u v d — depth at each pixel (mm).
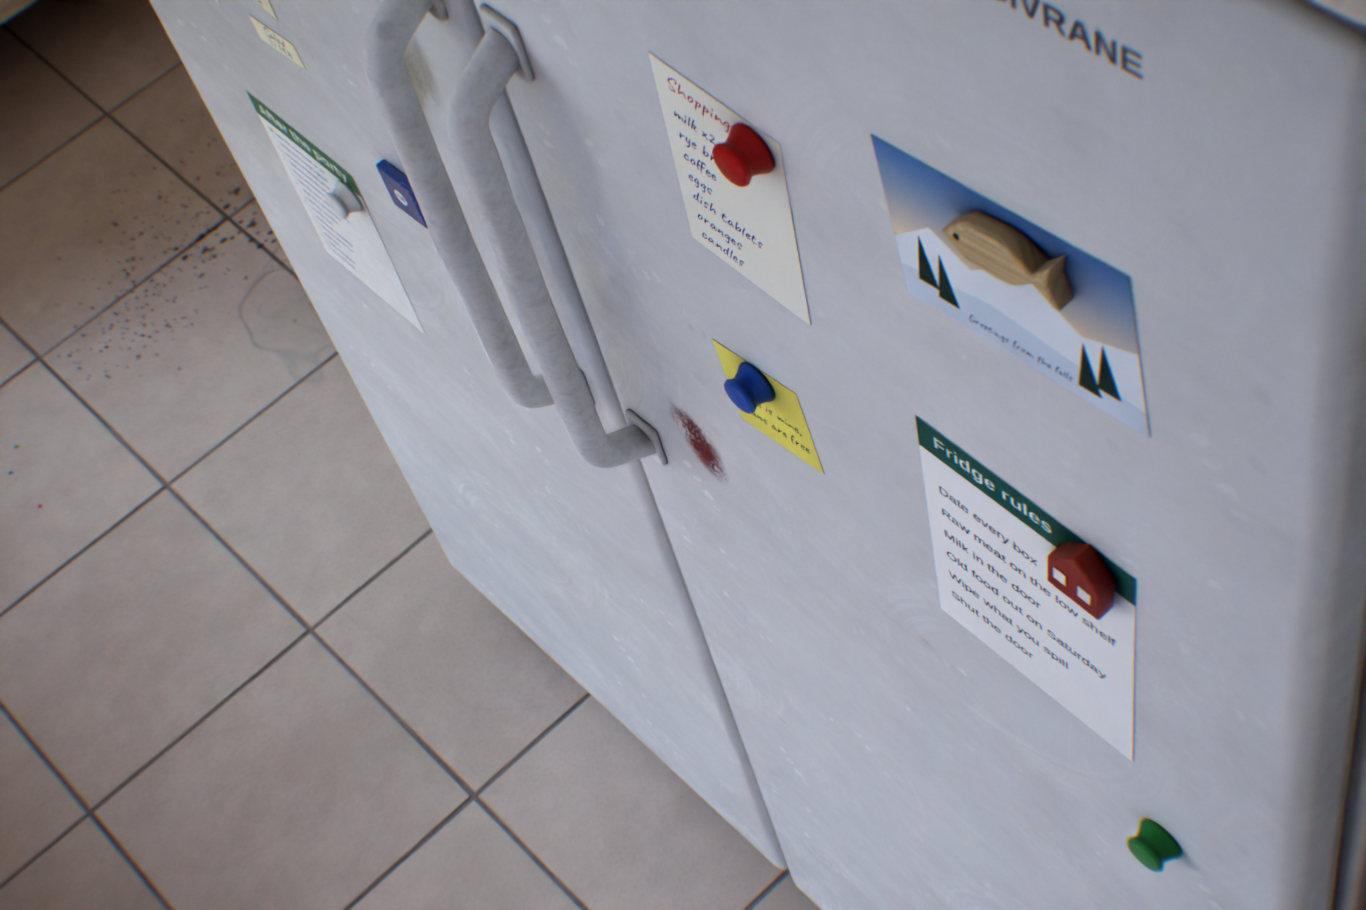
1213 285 804
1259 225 754
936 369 1052
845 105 937
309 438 2837
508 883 2404
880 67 889
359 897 2433
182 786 2562
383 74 1255
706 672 1890
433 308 1760
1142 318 861
